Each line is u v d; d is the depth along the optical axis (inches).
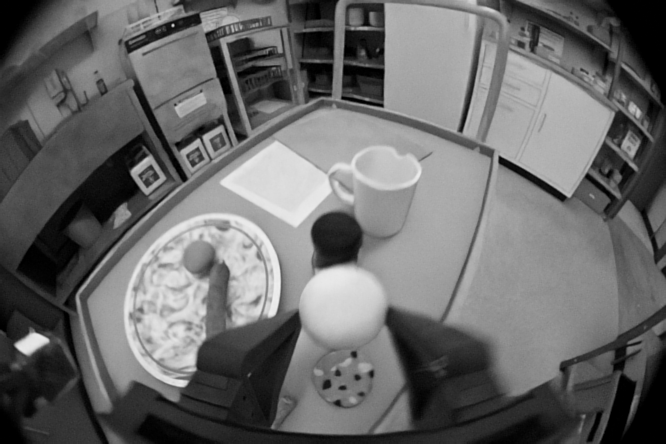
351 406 7.02
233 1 43.61
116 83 35.00
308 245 12.04
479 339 2.36
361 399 6.94
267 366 3.82
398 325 4.11
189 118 43.82
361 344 4.24
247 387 2.48
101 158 29.16
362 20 52.57
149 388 1.97
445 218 12.18
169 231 12.65
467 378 2.05
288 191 14.84
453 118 49.06
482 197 12.91
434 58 40.48
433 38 36.48
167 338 8.97
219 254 12.00
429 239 11.43
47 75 14.78
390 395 7.09
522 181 46.97
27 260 23.26
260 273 10.66
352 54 70.42
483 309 29.69
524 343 24.11
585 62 18.01
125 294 10.89
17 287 15.87
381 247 11.48
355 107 21.49
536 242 35.09
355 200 10.99
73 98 26.54
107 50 27.04
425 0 10.44
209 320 8.56
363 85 71.87
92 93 30.82
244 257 11.62
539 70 25.44
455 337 2.64
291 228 12.87
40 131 21.62
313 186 14.89
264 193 15.00
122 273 11.96
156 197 44.70
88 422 14.54
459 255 10.58
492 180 12.50
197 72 38.57
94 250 36.69
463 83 40.30
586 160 27.49
